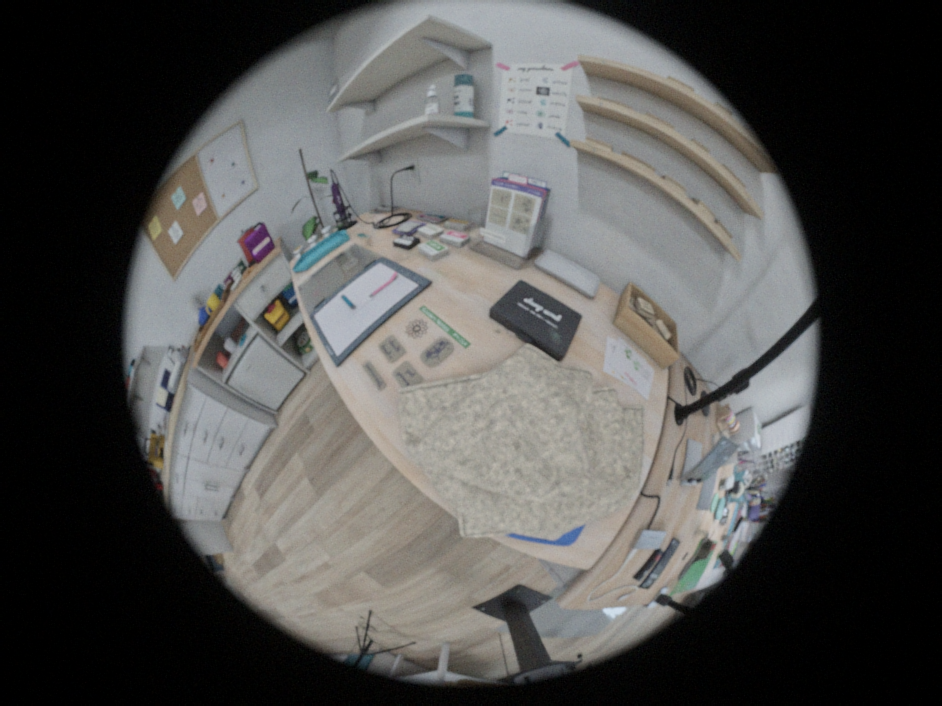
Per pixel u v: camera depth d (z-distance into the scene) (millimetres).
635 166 128
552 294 378
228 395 363
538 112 173
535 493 140
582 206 322
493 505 155
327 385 999
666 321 298
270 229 545
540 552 118
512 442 181
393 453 210
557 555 109
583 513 130
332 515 509
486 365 288
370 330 312
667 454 170
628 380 264
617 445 187
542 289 386
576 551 106
